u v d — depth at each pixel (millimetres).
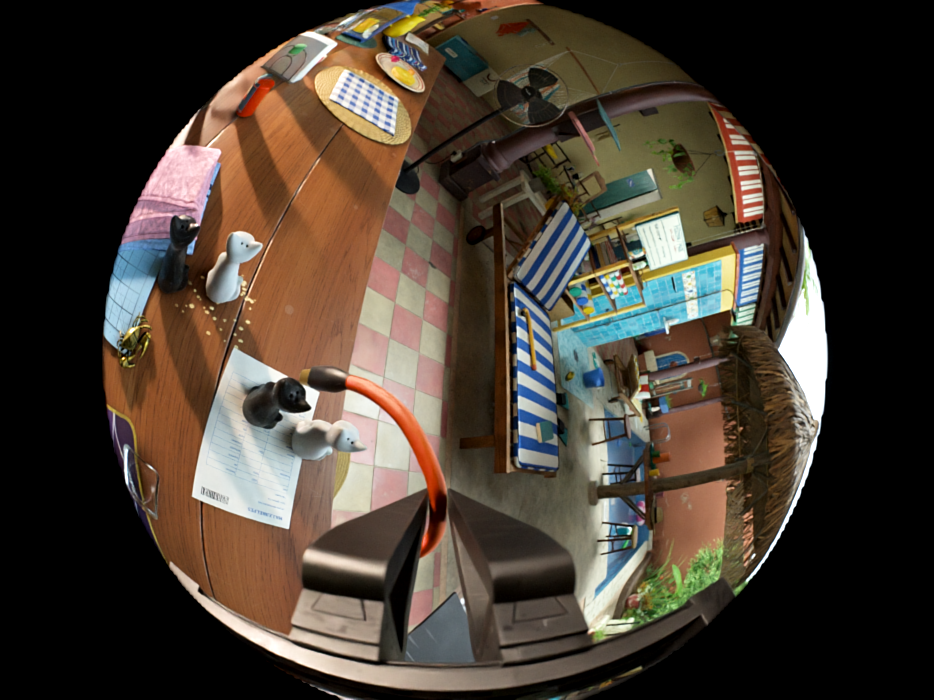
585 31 2342
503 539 74
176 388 237
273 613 233
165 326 234
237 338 311
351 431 299
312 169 438
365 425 1303
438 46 2916
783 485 1084
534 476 2347
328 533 69
